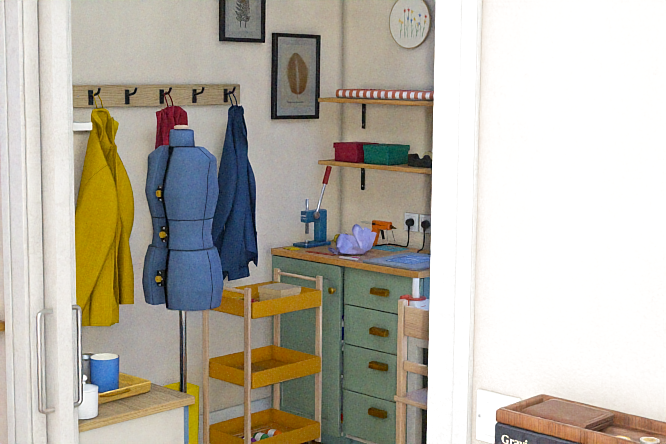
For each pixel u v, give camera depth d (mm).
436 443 1954
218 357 5273
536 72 1771
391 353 5150
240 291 4986
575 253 1751
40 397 2804
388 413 5192
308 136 5759
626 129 1676
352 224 5929
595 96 1706
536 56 1769
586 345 1752
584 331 1752
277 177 5636
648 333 1679
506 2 1798
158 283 4605
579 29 1714
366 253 5465
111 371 3258
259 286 5280
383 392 5202
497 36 1814
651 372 1681
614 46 1678
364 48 5773
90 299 4795
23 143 2749
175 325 5271
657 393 1678
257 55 5470
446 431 1937
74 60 4763
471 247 1866
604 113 1698
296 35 5603
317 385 5325
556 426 1638
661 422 1649
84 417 3030
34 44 2738
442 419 1940
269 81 5540
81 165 4835
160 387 3343
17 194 2775
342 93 5612
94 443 3044
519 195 1811
